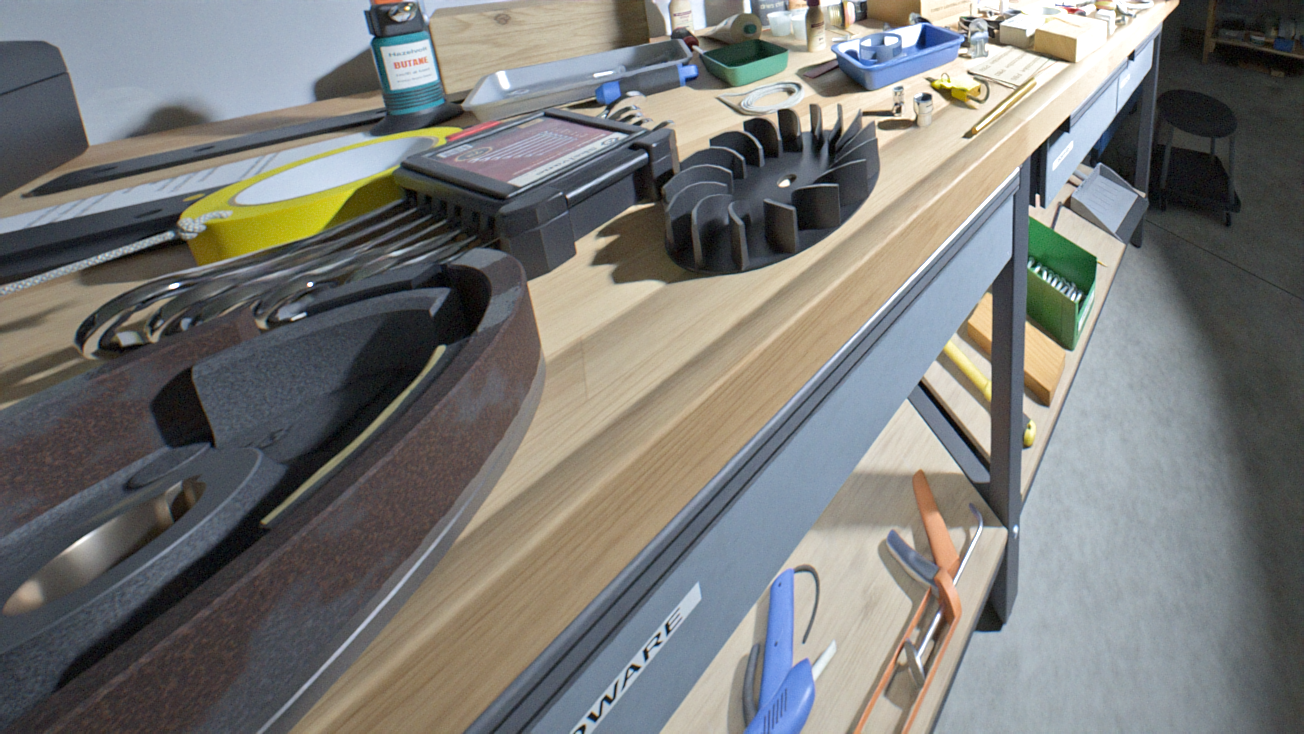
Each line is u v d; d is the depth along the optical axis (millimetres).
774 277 236
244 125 392
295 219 243
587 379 183
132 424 142
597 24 559
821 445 271
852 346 254
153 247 247
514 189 237
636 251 253
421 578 126
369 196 264
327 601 108
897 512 632
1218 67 3288
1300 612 683
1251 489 831
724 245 255
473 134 295
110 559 117
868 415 307
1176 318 1188
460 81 463
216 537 119
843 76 537
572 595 146
